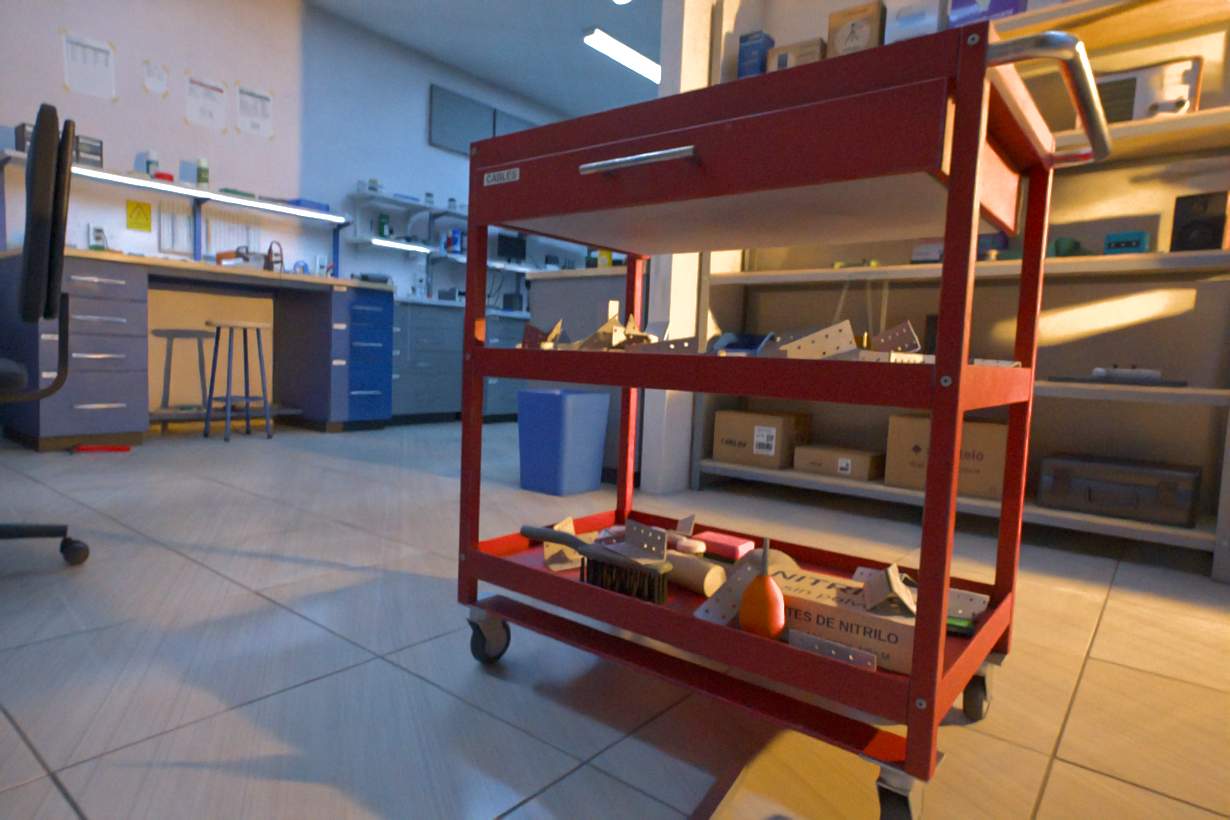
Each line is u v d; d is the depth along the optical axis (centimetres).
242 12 423.2
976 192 68.0
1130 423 229.0
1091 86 73.1
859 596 90.7
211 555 173.5
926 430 233.0
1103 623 151.1
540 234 120.2
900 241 271.6
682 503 258.1
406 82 512.8
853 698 76.7
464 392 115.3
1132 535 196.4
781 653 81.8
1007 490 104.0
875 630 83.9
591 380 98.5
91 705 101.7
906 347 97.6
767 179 79.7
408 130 517.3
